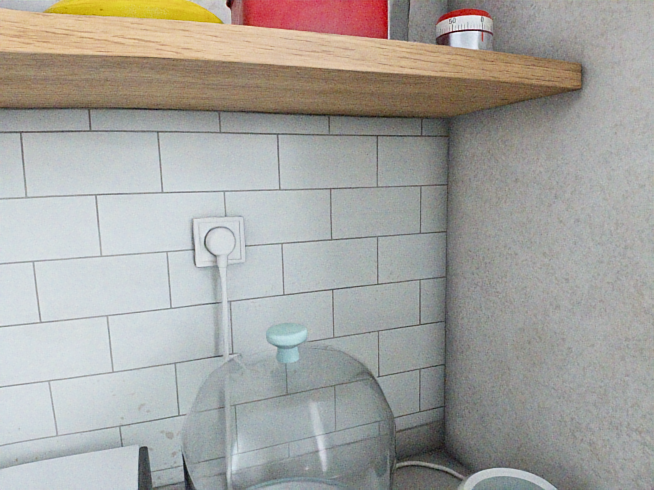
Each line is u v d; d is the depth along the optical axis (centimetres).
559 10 48.9
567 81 45.8
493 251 62.4
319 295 65.4
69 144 51.8
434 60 40.1
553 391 54.1
